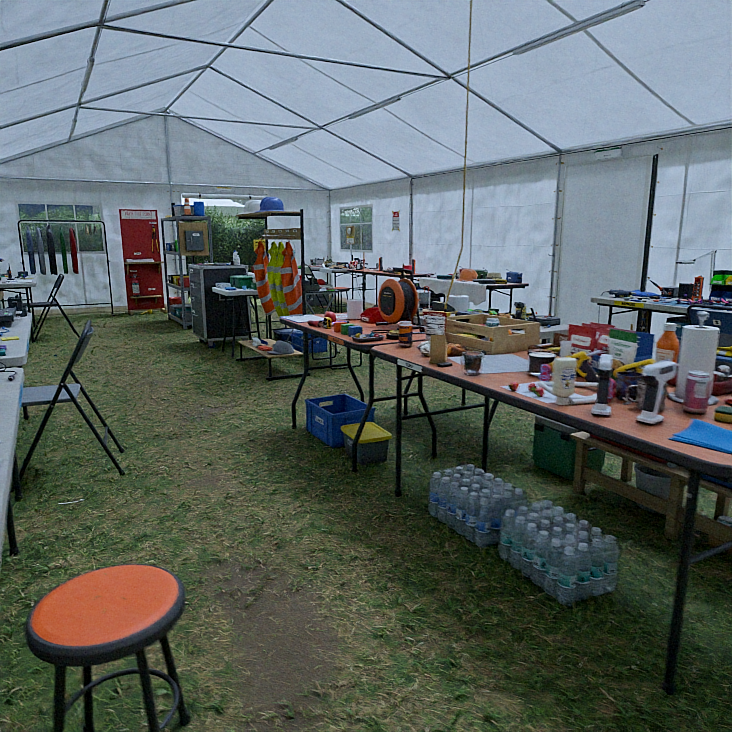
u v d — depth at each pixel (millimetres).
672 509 2489
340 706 1622
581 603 2076
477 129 6630
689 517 1546
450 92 6007
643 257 5640
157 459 3408
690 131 5107
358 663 1786
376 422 4114
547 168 6578
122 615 1279
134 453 3529
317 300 11062
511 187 7108
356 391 4945
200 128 10211
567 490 2970
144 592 1362
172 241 10344
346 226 10867
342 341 3071
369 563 2334
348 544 2479
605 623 1945
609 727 1548
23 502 2877
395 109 6849
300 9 5392
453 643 1825
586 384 2062
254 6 5565
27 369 5791
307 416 3892
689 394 1760
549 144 6283
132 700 1644
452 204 8158
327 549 2432
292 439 3770
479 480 2642
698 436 1541
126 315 9818
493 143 6868
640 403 1806
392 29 5224
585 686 1693
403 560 2355
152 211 9924
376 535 2553
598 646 1858
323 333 3283
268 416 4256
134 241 9880
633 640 1886
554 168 6493
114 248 9928
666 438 1553
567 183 6354
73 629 1234
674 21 3942
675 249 5345
